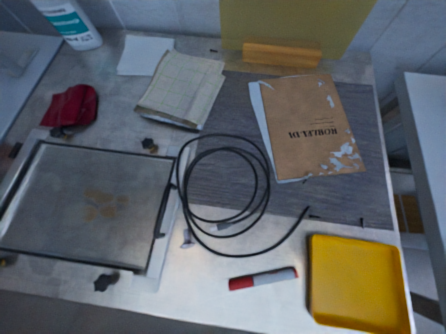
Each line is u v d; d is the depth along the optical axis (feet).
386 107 1.960
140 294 1.048
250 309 1.023
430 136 1.459
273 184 1.258
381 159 1.318
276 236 1.151
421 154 1.419
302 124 1.400
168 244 1.120
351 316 1.003
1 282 1.070
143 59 1.630
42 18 1.894
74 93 1.401
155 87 1.448
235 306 1.028
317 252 1.110
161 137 1.388
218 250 1.124
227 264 1.099
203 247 1.114
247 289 1.055
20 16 1.906
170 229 1.121
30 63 1.643
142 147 1.220
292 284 1.063
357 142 1.364
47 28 1.996
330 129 1.384
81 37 1.582
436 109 1.545
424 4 1.375
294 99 1.478
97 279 0.960
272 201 1.219
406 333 0.945
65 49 1.700
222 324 1.000
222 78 1.550
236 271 1.086
